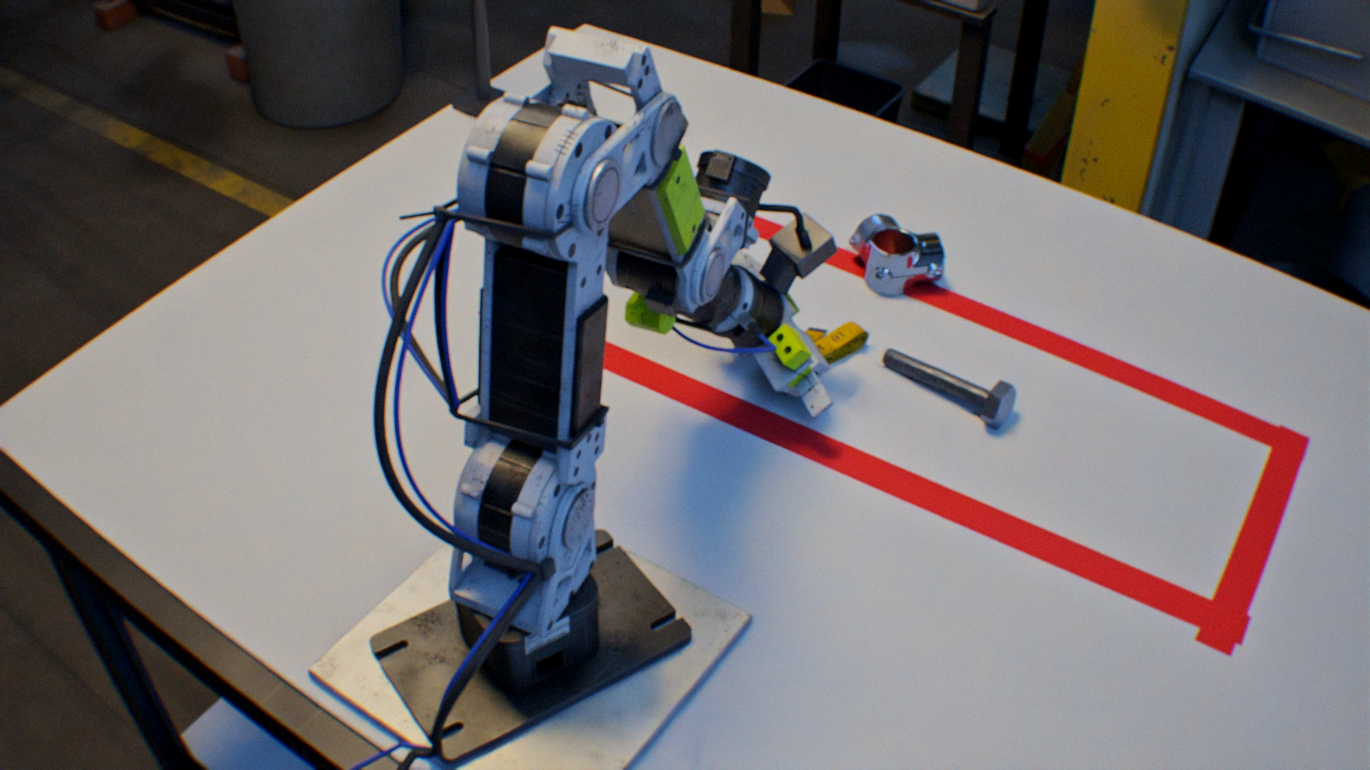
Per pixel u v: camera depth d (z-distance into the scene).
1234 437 1.109
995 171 1.454
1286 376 1.176
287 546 1.006
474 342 1.207
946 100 3.168
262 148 3.076
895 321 1.237
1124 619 0.950
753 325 1.035
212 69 3.418
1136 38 1.555
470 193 0.699
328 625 0.946
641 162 0.762
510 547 0.807
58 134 3.164
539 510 0.792
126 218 2.844
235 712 1.560
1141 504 1.047
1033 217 1.382
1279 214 2.551
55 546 1.031
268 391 1.150
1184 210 1.785
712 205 0.968
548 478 0.798
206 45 3.540
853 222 1.366
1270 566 0.986
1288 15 1.601
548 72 0.758
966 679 0.912
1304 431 1.114
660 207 0.824
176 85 3.351
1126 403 1.146
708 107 1.554
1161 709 0.881
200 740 1.522
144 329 1.218
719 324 1.047
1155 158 1.694
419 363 0.830
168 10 3.544
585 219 0.702
